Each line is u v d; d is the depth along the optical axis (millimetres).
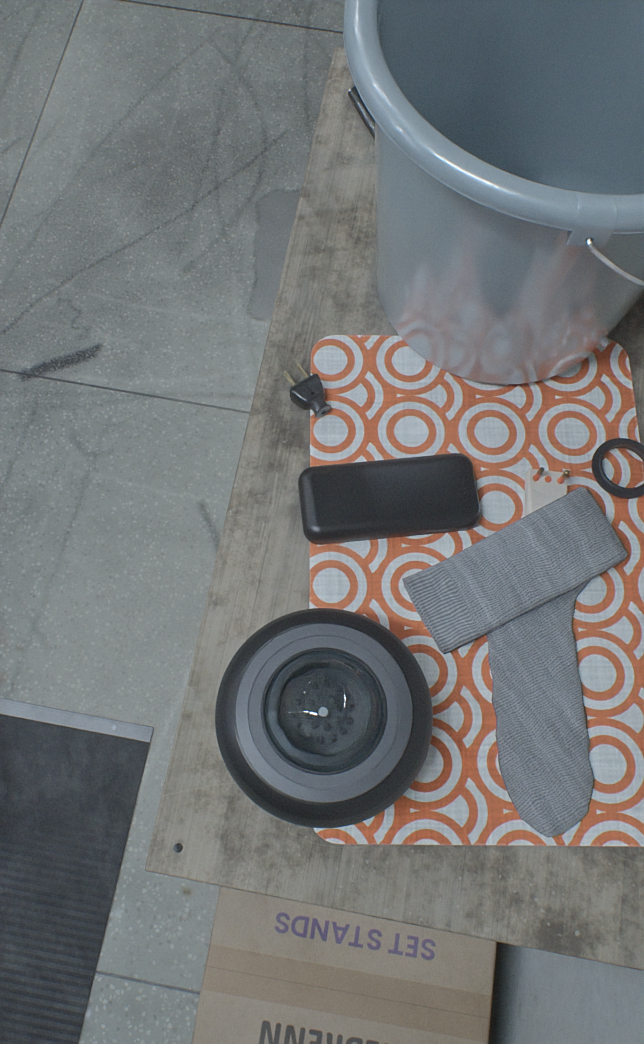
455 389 729
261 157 1747
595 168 733
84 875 1301
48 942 1271
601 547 659
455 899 602
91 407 1558
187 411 1558
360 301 760
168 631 1426
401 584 673
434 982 1010
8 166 1732
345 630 589
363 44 498
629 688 649
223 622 664
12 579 1452
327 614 598
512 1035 1008
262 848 611
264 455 710
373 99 491
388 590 671
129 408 1559
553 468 707
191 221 1694
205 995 1003
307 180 802
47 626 1426
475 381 732
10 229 1683
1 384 1572
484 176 469
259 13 1874
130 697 1390
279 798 557
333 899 601
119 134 1762
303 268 770
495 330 632
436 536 686
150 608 1438
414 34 611
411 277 636
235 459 1528
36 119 1772
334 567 677
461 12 626
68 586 1449
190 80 1810
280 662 582
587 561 657
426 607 659
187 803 621
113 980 1257
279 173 1734
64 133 1761
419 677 585
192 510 1496
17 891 1293
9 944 1269
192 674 651
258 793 562
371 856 610
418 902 601
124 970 1261
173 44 1842
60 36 1846
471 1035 993
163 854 609
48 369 1583
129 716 1380
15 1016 1238
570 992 843
